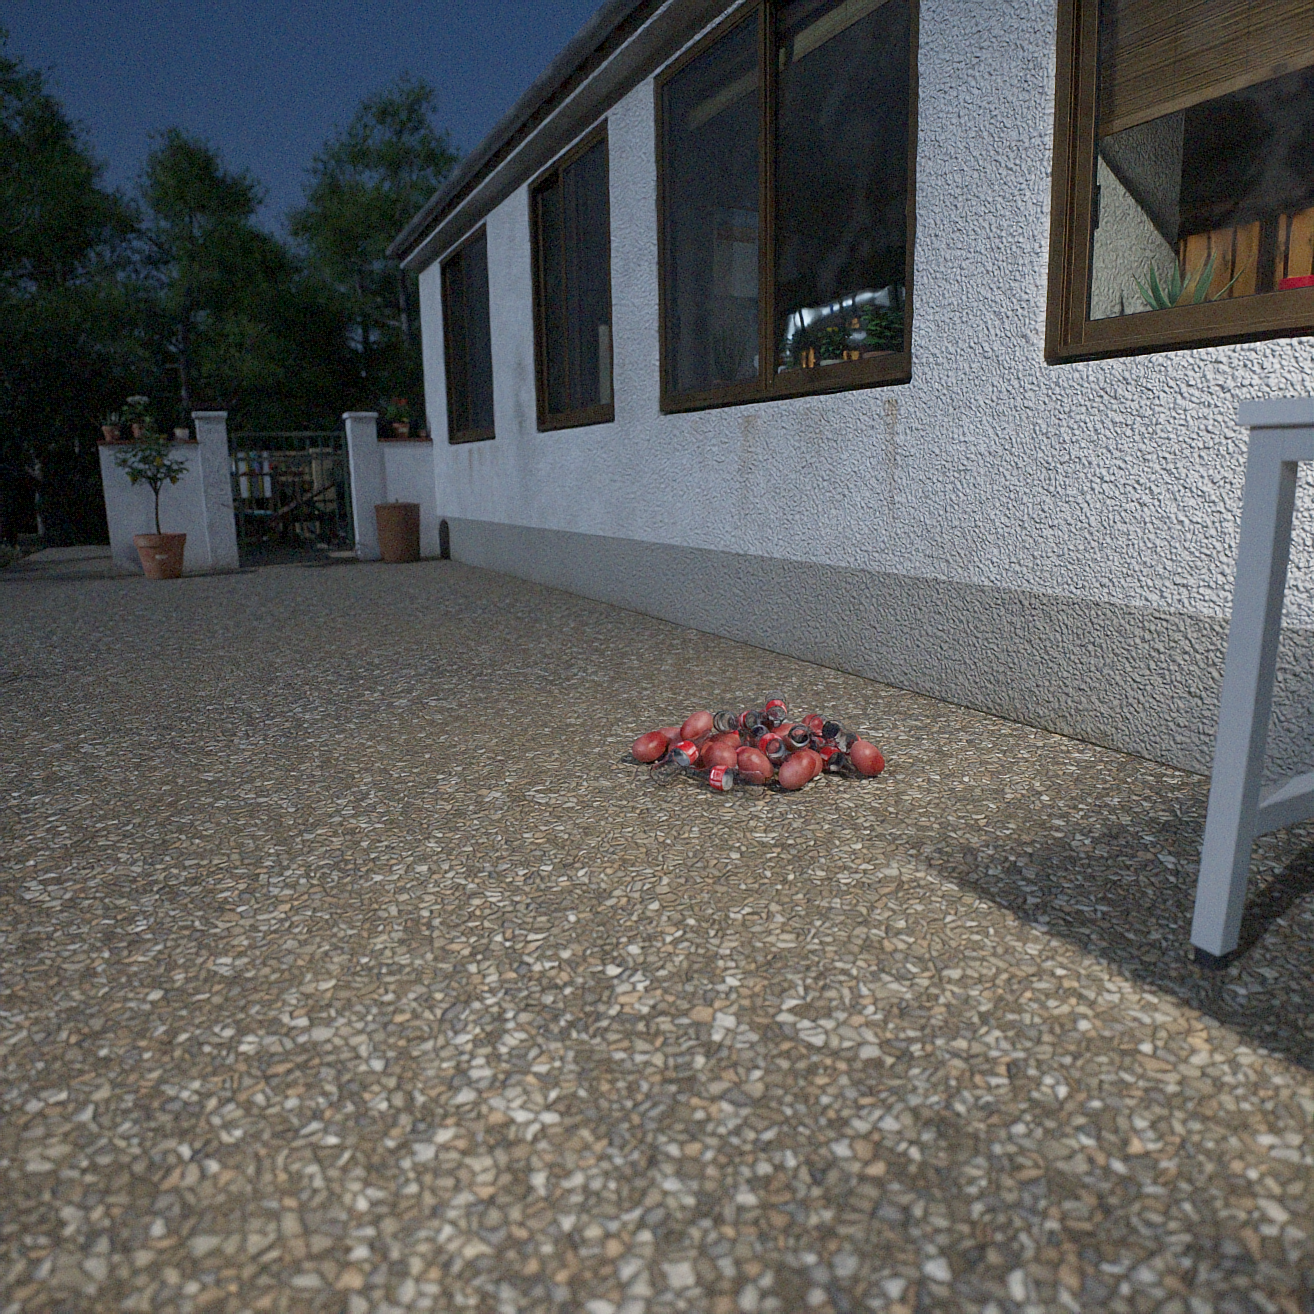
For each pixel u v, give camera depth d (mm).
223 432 6527
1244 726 1063
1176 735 1898
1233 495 1743
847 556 2829
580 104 4048
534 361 5091
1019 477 2206
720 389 3400
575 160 4335
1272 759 1720
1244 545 1041
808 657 3056
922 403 2468
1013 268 2148
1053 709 2181
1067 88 1961
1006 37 2076
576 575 4824
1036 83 2022
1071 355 2058
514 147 4677
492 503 6036
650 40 3439
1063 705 2154
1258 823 1103
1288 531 1022
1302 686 1656
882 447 2632
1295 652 1661
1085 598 2068
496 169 4956
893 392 2564
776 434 3094
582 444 4586
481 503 6258
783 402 3039
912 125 2388
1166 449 1857
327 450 9570
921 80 2327
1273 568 1021
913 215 2426
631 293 3934
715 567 3536
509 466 5646
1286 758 1695
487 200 5466
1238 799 1078
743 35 3146
